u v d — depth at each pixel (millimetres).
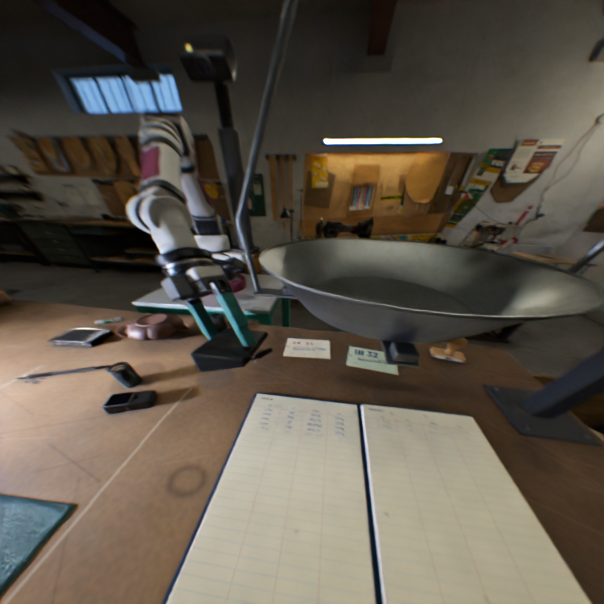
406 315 111
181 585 171
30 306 613
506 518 210
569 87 1799
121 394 319
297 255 267
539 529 203
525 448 283
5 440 275
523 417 320
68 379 370
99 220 2919
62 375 378
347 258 313
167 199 259
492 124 2008
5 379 366
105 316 572
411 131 2124
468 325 114
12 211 3028
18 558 185
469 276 248
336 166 2403
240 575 176
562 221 2419
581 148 2008
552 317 98
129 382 350
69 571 180
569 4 1555
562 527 213
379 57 1824
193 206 550
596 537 207
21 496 224
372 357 444
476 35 1702
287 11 121
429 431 289
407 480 237
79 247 2869
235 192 613
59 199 3202
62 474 243
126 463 255
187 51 410
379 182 2437
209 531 199
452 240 2730
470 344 1707
